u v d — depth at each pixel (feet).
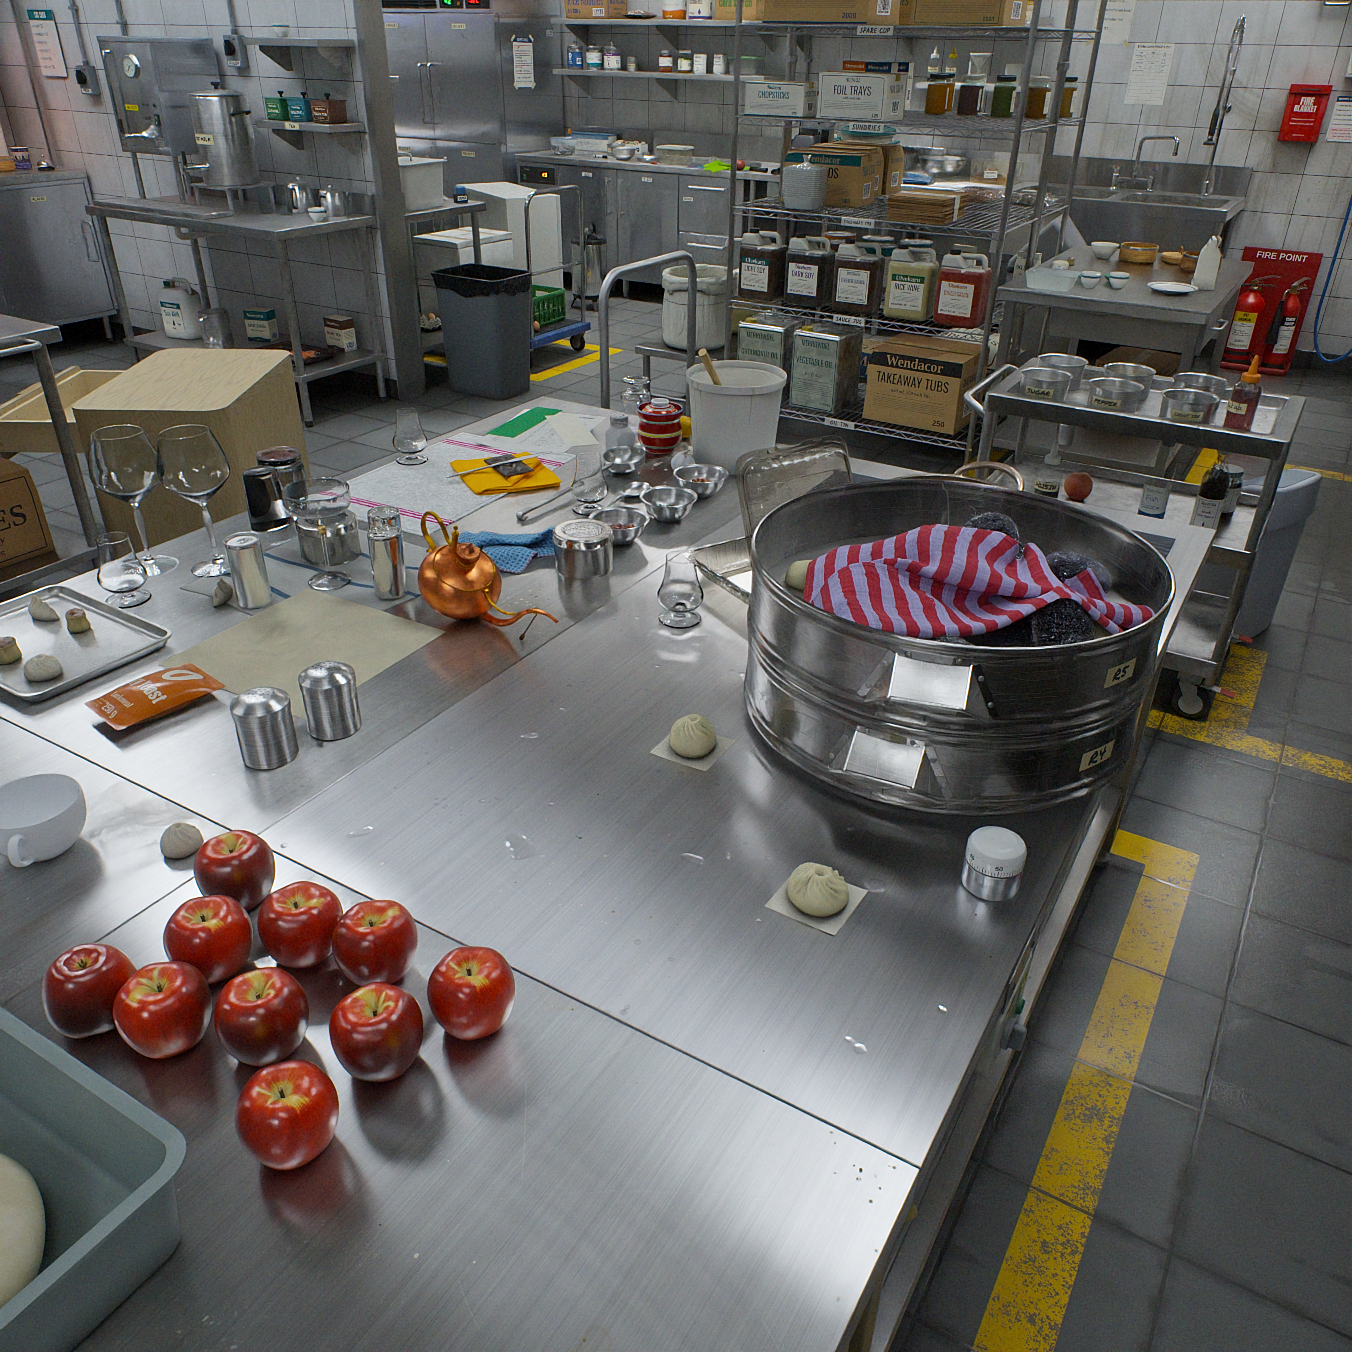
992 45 20.998
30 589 11.740
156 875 3.893
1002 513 5.268
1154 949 7.335
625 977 3.507
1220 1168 5.912
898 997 3.452
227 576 6.011
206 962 3.338
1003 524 4.745
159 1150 2.620
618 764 4.529
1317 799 8.826
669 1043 3.281
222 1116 3.036
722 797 4.344
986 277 14.069
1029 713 3.980
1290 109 18.888
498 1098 3.101
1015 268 16.274
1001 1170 5.881
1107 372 9.672
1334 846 8.310
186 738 4.645
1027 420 10.707
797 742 4.431
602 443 8.079
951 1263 5.429
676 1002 3.419
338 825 4.154
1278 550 10.651
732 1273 2.673
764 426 7.412
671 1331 2.551
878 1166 2.933
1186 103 19.810
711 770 4.503
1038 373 9.700
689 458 7.469
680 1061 3.223
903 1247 4.740
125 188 19.184
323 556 6.113
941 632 4.162
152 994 3.116
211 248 18.720
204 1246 2.711
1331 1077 6.446
